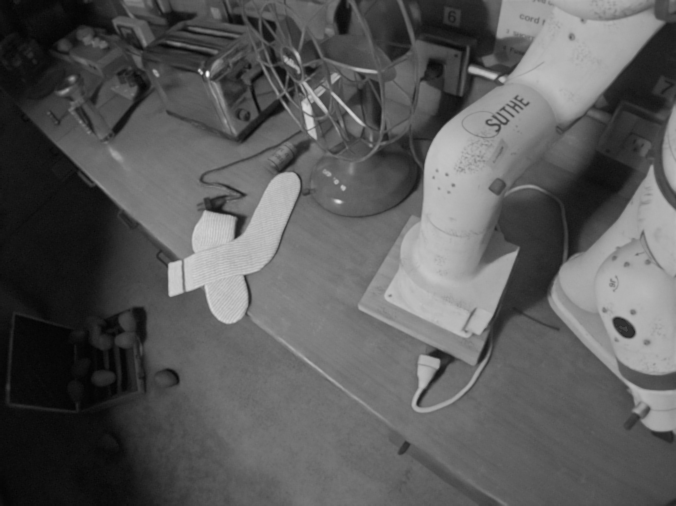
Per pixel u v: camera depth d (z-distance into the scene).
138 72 1.011
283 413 1.312
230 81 0.670
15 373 1.186
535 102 0.297
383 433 1.233
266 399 1.348
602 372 0.438
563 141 0.587
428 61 0.601
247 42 0.672
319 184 0.641
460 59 0.560
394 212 0.621
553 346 0.467
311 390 1.346
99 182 0.776
